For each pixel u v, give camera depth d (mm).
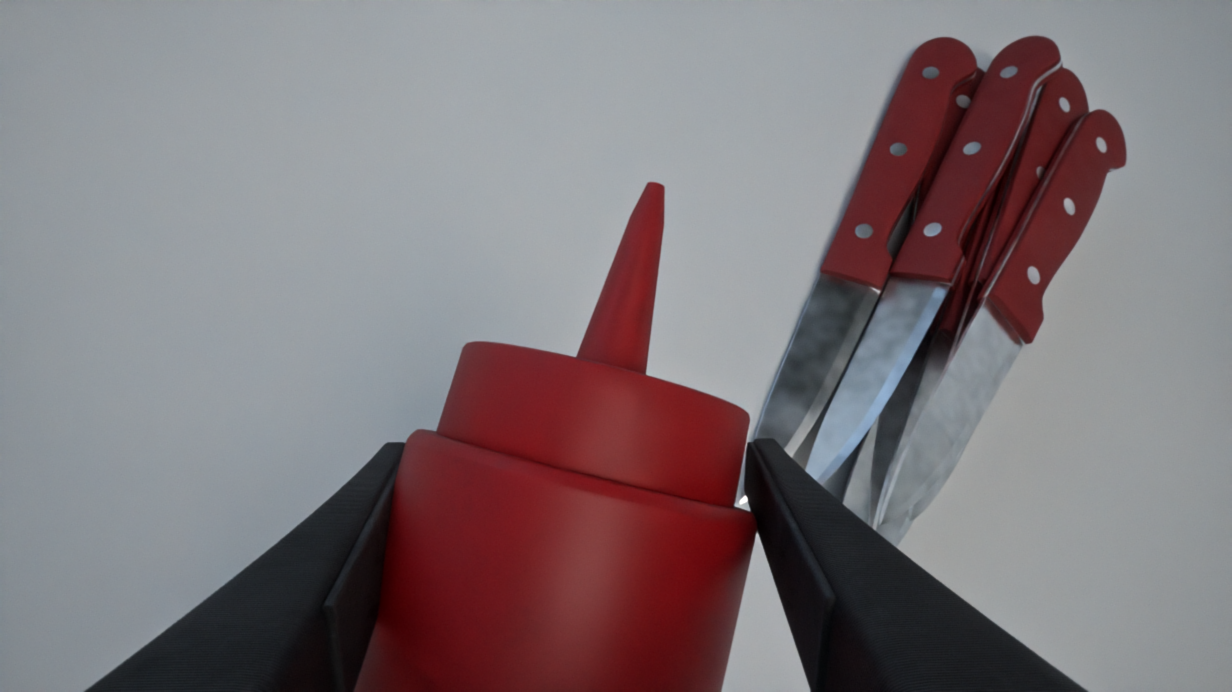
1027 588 321
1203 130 413
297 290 260
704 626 107
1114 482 346
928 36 368
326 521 106
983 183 312
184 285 250
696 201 312
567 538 100
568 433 106
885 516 240
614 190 303
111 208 248
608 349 126
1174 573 346
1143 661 331
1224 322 388
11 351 232
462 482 105
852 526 105
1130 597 336
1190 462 362
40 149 246
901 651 80
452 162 285
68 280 241
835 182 334
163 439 239
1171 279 383
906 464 248
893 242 337
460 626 100
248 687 75
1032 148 325
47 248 241
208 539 238
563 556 100
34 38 252
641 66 318
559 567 99
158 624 229
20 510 225
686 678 105
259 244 260
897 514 243
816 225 327
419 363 267
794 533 105
